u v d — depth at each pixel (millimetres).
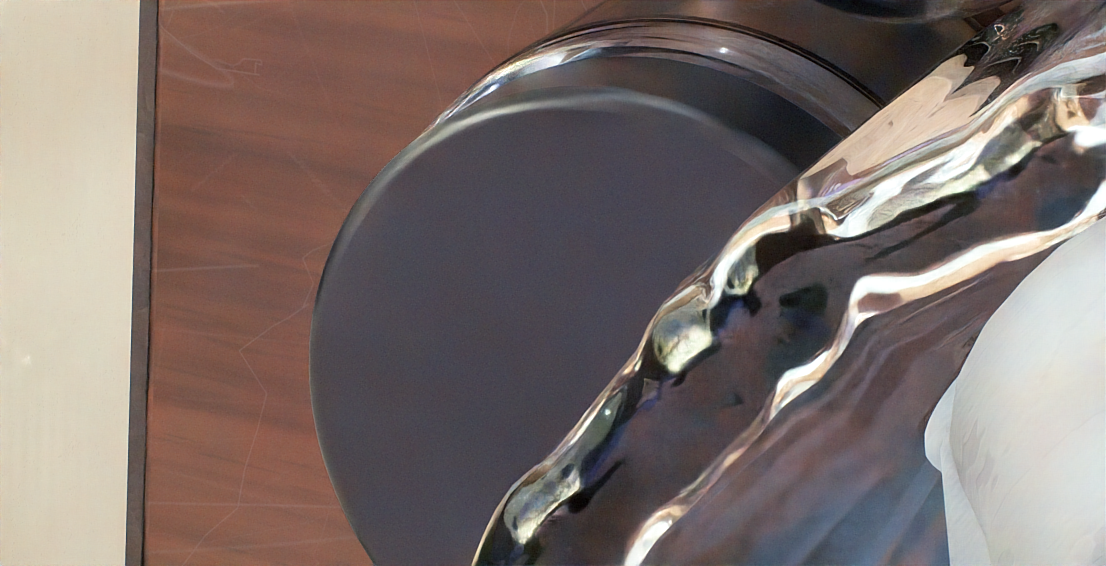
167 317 361
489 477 270
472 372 268
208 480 366
